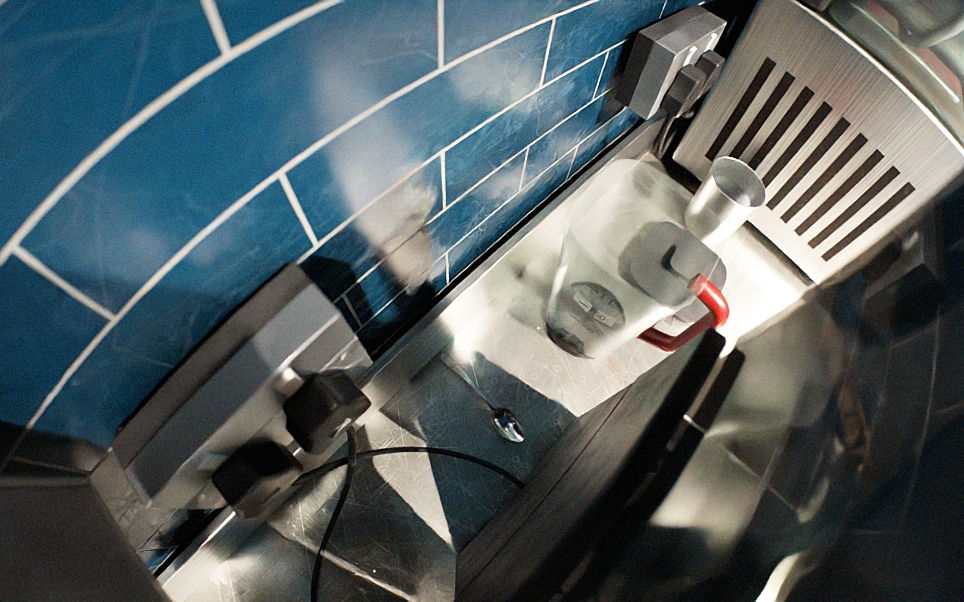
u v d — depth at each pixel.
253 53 0.118
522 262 0.526
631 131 0.586
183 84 0.104
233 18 0.102
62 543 0.081
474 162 0.307
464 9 0.181
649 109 0.382
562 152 0.433
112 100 0.085
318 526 0.412
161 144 0.112
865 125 0.365
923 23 0.252
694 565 0.095
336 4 0.129
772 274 0.601
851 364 0.091
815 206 0.497
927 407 0.054
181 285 0.161
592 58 0.324
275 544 0.396
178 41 0.092
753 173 0.538
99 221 0.106
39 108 0.064
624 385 0.510
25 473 0.113
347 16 0.137
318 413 0.204
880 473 0.057
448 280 0.436
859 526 0.054
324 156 0.187
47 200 0.083
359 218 0.245
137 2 0.071
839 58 0.337
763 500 0.090
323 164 0.190
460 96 0.235
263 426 0.204
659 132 0.634
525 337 0.523
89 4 0.058
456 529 0.428
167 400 0.169
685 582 0.092
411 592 0.394
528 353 0.516
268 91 0.136
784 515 0.078
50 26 0.052
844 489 0.065
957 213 0.070
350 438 0.295
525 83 0.278
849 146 0.400
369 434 0.460
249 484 0.185
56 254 0.095
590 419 0.368
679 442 0.179
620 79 0.406
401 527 0.423
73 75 0.068
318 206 0.208
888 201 0.397
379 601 0.386
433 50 0.189
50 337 0.107
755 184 0.542
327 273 0.256
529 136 0.346
